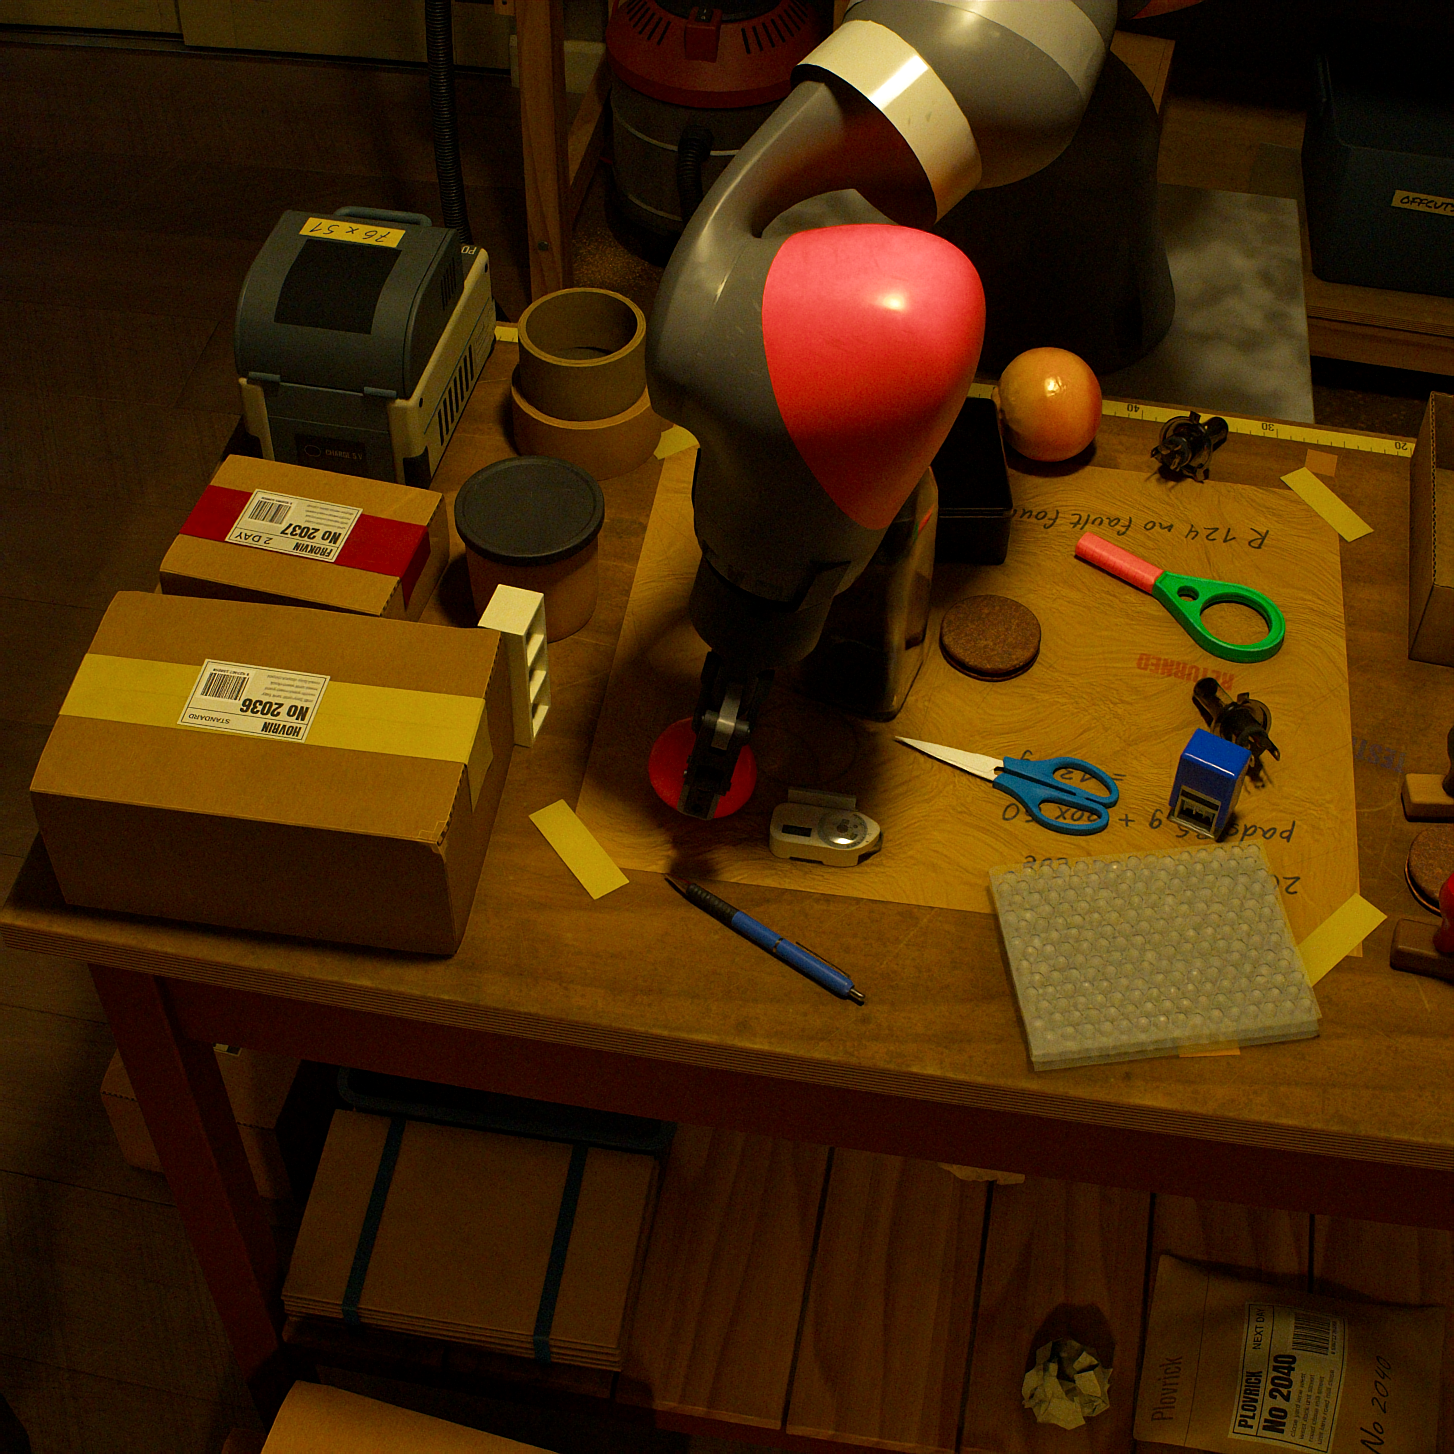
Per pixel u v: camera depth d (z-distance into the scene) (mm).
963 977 1229
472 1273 1668
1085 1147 1289
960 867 1281
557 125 2775
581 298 1497
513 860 1283
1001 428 1499
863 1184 1781
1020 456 1526
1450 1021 1207
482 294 1539
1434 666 1394
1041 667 1389
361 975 1226
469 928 1249
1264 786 1324
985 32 1048
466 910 1240
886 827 1301
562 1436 1927
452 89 2616
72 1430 1918
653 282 3069
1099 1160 1297
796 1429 1639
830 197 1907
